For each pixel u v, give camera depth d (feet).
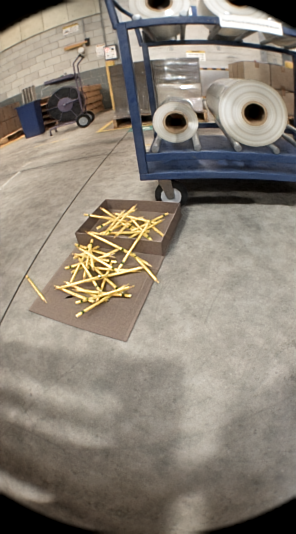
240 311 1.915
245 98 2.080
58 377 1.646
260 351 1.622
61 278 2.441
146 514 0.843
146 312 2.033
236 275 2.208
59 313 2.104
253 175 2.549
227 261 2.356
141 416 1.392
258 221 2.790
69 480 1.032
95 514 0.837
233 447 1.139
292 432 1.108
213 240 2.615
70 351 1.816
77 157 5.679
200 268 2.332
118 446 1.237
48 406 1.463
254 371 1.515
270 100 2.027
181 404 1.428
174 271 2.344
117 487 1.007
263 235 2.586
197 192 3.455
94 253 2.673
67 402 1.490
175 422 1.337
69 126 10.766
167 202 2.965
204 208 3.110
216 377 1.537
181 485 0.993
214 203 3.182
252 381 1.463
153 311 2.033
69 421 1.378
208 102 2.968
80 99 8.563
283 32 1.281
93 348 1.824
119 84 6.901
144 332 1.892
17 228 3.398
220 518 0.756
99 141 6.668
